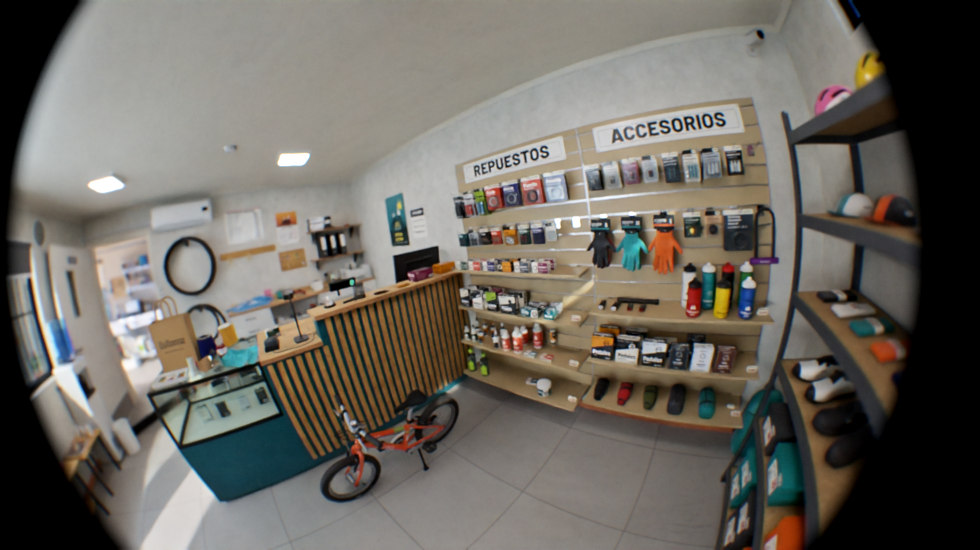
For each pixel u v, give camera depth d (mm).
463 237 2024
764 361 731
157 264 1692
